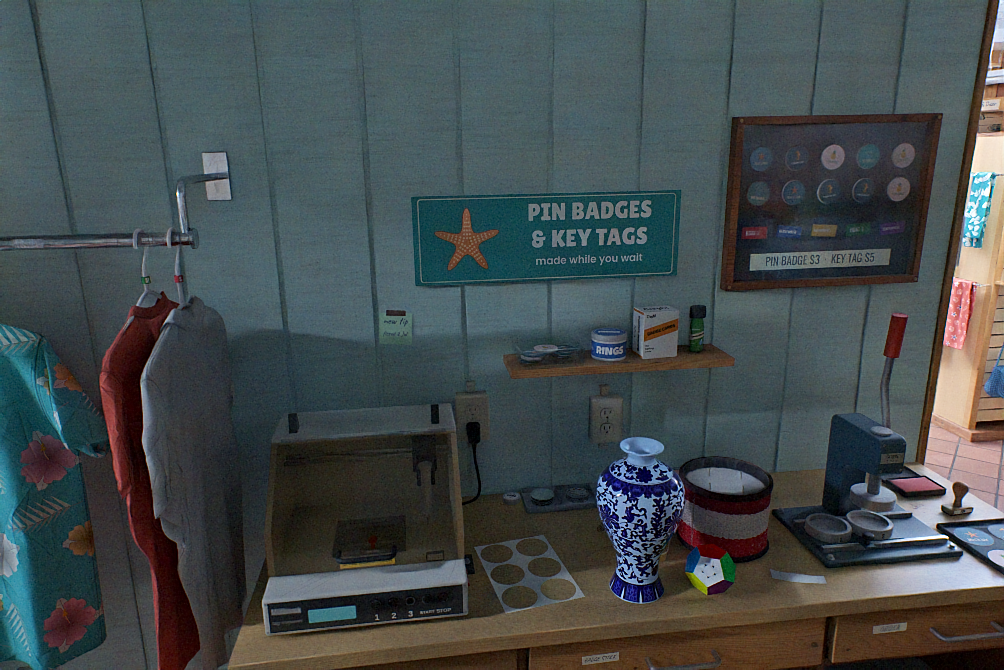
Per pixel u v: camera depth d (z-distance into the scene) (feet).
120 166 4.650
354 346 5.178
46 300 4.805
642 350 5.141
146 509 3.778
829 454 5.141
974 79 5.299
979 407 13.231
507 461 5.589
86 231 4.725
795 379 5.751
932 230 5.573
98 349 4.934
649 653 4.205
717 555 4.294
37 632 4.320
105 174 4.651
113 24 4.436
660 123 5.061
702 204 5.260
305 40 4.606
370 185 4.901
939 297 5.736
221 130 4.676
